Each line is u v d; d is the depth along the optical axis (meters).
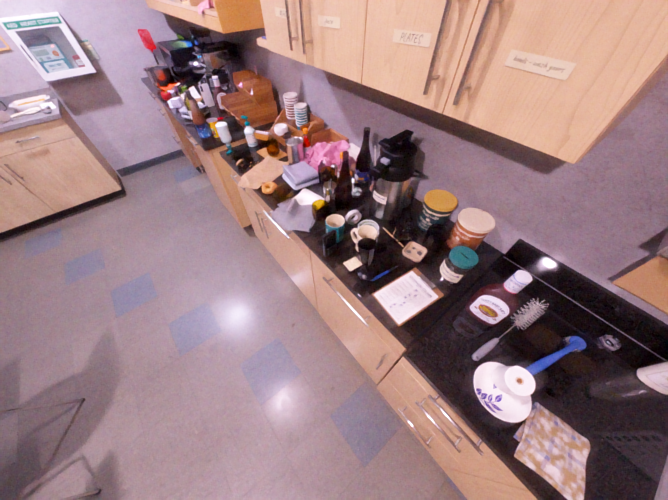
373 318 0.920
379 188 0.954
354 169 1.304
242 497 1.182
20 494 1.185
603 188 0.653
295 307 1.830
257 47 1.653
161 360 1.596
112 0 2.097
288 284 1.959
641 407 0.639
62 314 1.810
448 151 0.953
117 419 1.389
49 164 2.157
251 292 1.915
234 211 2.063
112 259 2.142
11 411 1.142
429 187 1.113
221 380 1.517
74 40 2.000
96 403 1.440
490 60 0.458
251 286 1.950
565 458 0.568
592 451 0.584
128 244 2.253
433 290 0.872
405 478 1.220
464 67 0.498
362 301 0.864
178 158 3.215
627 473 0.557
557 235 0.798
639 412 0.632
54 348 1.649
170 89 2.223
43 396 1.464
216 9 1.213
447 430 0.864
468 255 0.805
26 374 1.544
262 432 1.348
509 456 0.582
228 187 1.878
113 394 1.471
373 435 1.334
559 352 0.702
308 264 1.271
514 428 0.617
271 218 1.278
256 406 1.427
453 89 0.535
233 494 1.189
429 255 0.978
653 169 0.566
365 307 0.928
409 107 0.990
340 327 1.395
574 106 0.401
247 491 1.196
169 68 2.509
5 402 1.443
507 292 0.670
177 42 2.333
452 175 0.992
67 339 1.689
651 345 0.723
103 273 2.046
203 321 1.766
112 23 2.178
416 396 0.940
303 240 1.055
